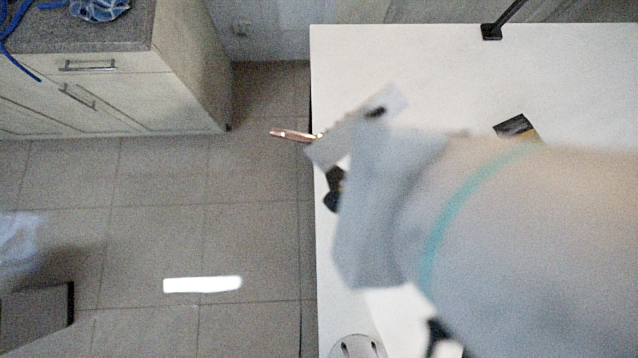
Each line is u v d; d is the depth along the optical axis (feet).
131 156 5.068
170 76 2.990
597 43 2.473
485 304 0.231
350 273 0.412
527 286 0.200
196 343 4.306
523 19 4.911
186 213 4.821
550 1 4.493
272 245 4.709
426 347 0.346
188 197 4.893
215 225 4.776
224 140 5.183
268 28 4.545
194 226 4.766
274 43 4.919
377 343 1.796
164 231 4.735
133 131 4.561
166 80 3.066
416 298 1.896
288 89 5.489
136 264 4.589
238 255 4.656
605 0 4.224
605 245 0.173
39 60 2.634
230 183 4.973
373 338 1.827
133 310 4.409
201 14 3.827
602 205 0.189
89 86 3.170
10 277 4.499
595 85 2.360
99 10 2.183
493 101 2.301
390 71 2.356
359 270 0.400
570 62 2.415
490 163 0.292
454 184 0.306
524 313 0.198
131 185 4.929
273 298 4.495
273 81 5.528
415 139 0.348
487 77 2.360
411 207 0.351
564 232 0.195
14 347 3.460
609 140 2.230
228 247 4.686
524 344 0.197
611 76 2.386
